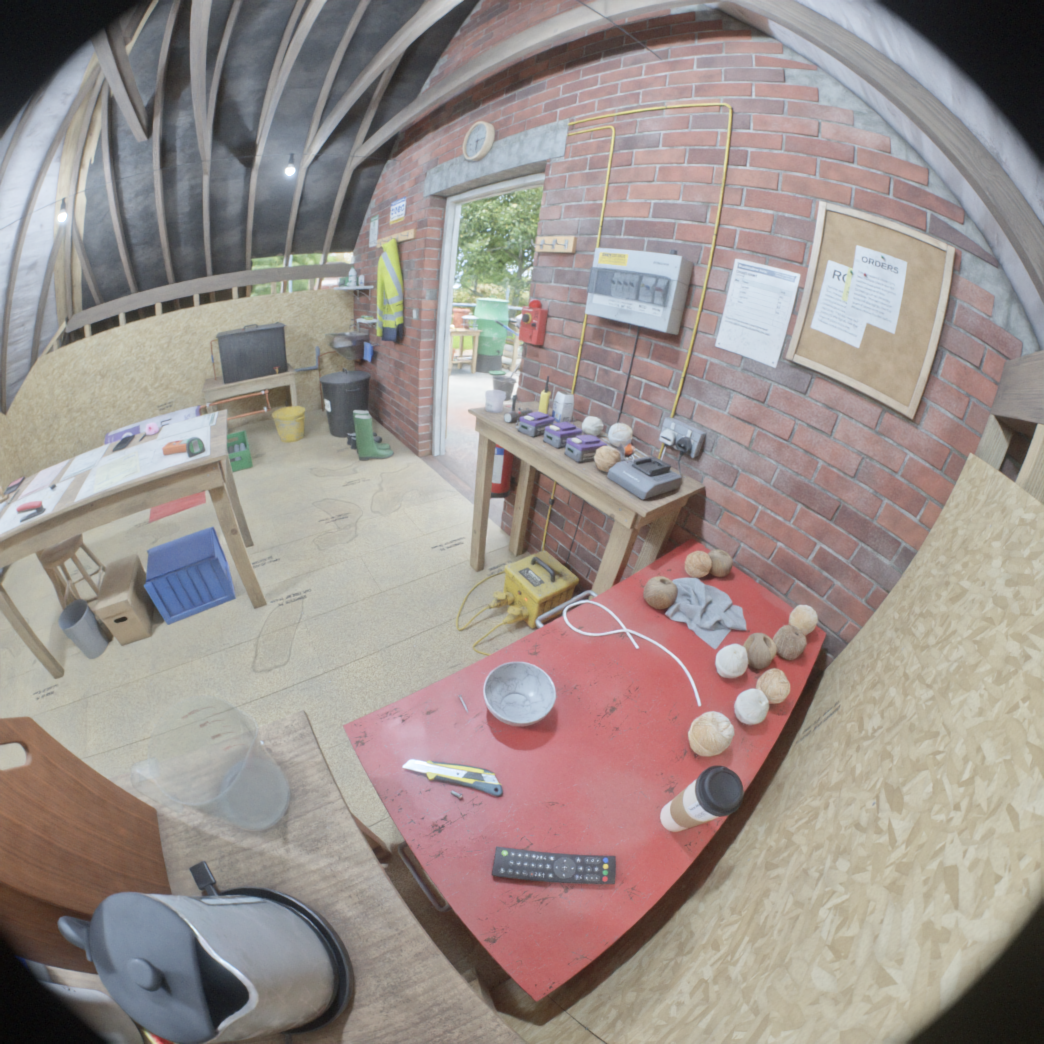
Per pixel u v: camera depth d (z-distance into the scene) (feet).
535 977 0.952
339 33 2.497
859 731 1.439
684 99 2.062
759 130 1.764
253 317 9.377
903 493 2.180
